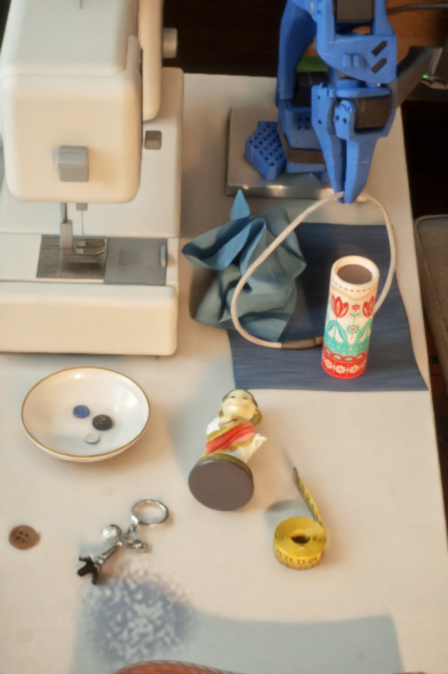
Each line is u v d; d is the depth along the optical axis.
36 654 1.071
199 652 1.078
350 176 1.220
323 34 1.190
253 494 1.196
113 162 1.169
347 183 1.226
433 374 2.417
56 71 1.133
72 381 1.266
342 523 1.176
